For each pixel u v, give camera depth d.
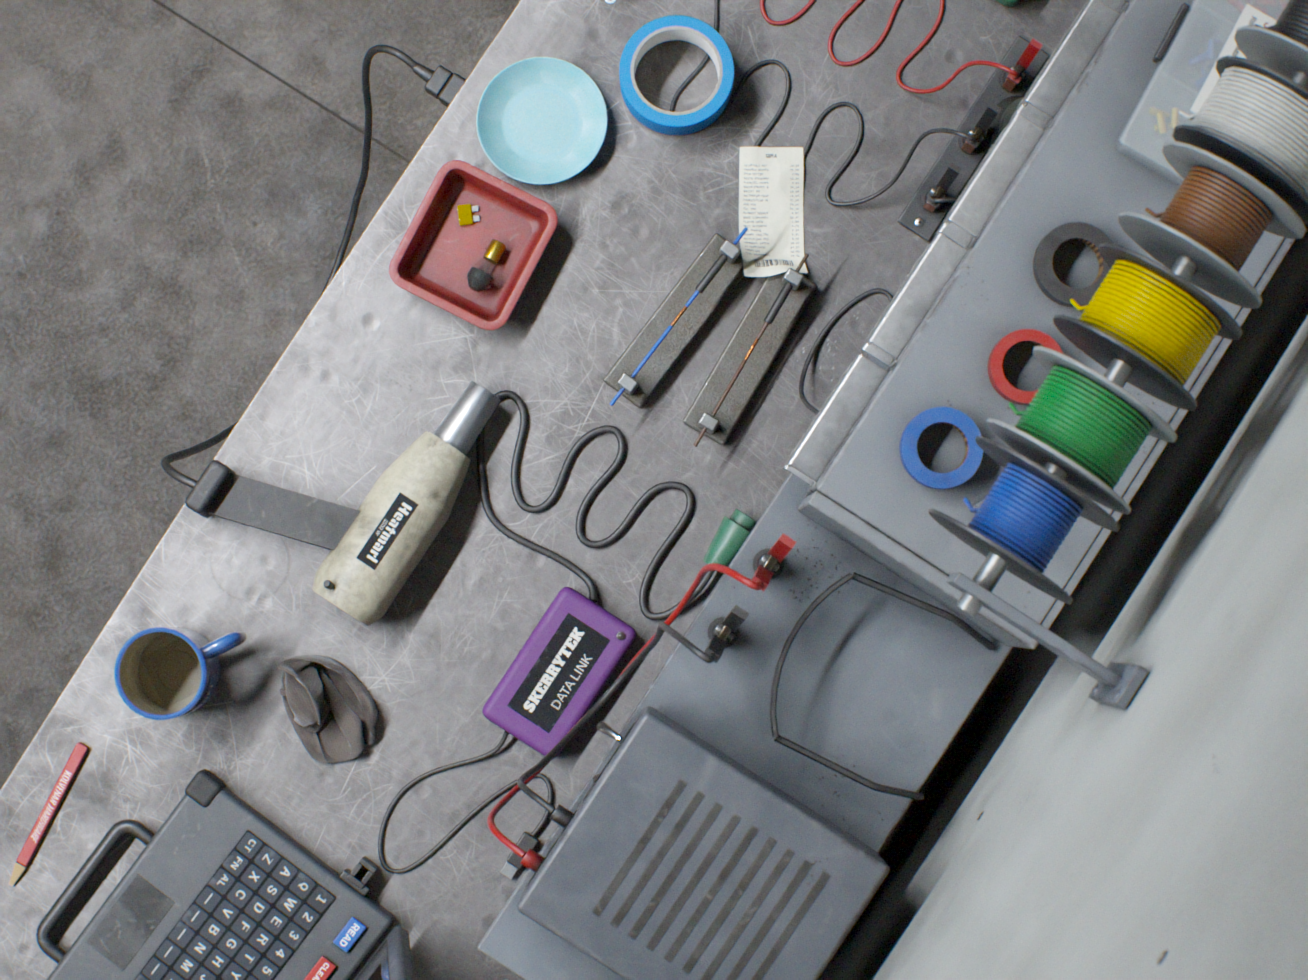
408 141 3.393
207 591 2.472
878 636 2.172
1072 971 1.454
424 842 2.463
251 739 2.466
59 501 3.374
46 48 3.398
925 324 2.018
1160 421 1.805
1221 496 1.942
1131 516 2.309
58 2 3.401
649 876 2.033
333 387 2.480
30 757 2.465
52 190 3.390
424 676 2.469
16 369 3.381
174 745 2.466
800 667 2.170
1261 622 1.551
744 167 2.485
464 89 2.491
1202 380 2.016
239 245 3.388
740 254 2.473
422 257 2.481
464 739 2.467
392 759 2.466
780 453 2.478
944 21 2.495
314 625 2.471
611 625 2.441
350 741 2.449
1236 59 1.829
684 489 2.469
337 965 2.428
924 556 2.010
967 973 1.731
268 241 3.388
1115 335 1.813
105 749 2.466
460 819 2.464
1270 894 1.180
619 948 2.032
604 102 2.470
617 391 2.470
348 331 2.482
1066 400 1.816
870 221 2.487
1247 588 1.650
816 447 2.032
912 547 2.011
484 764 2.466
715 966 2.031
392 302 2.483
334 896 2.428
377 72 3.397
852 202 2.477
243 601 2.471
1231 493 1.910
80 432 3.378
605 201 2.487
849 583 2.173
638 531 2.475
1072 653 1.817
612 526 2.475
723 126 2.490
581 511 2.469
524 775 2.226
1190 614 1.777
